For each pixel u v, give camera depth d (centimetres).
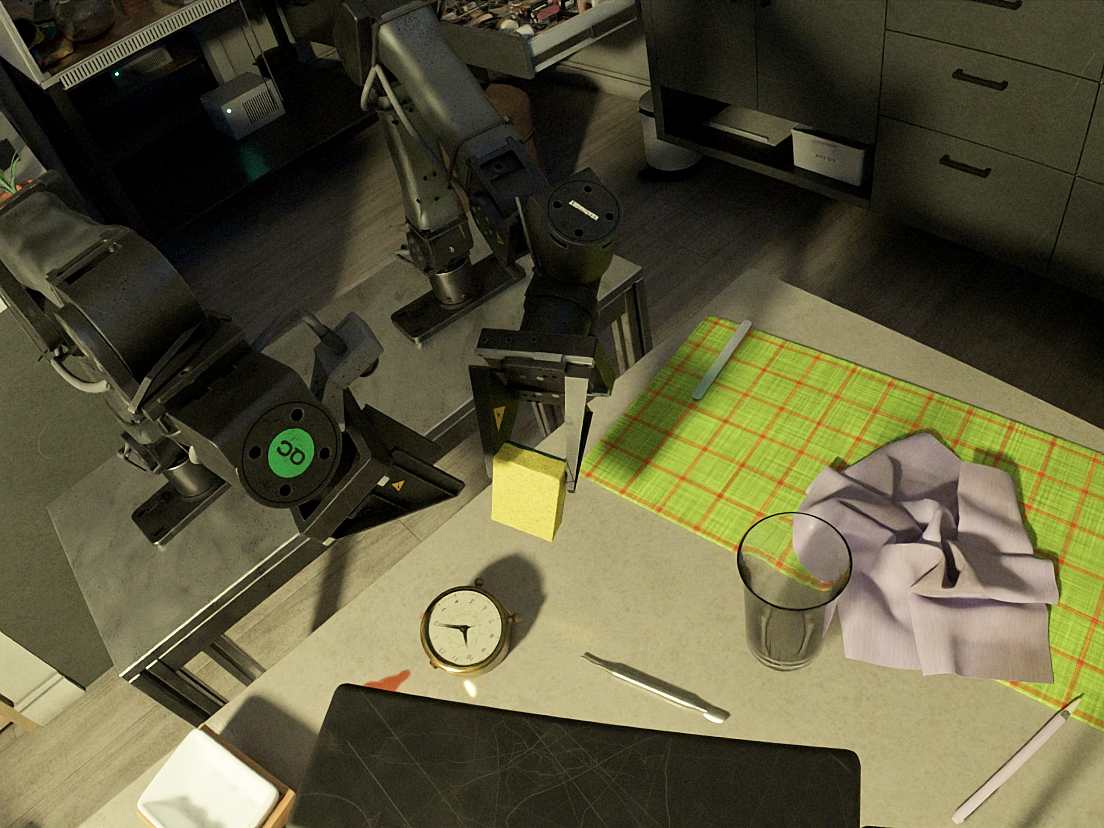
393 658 68.3
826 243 214.5
